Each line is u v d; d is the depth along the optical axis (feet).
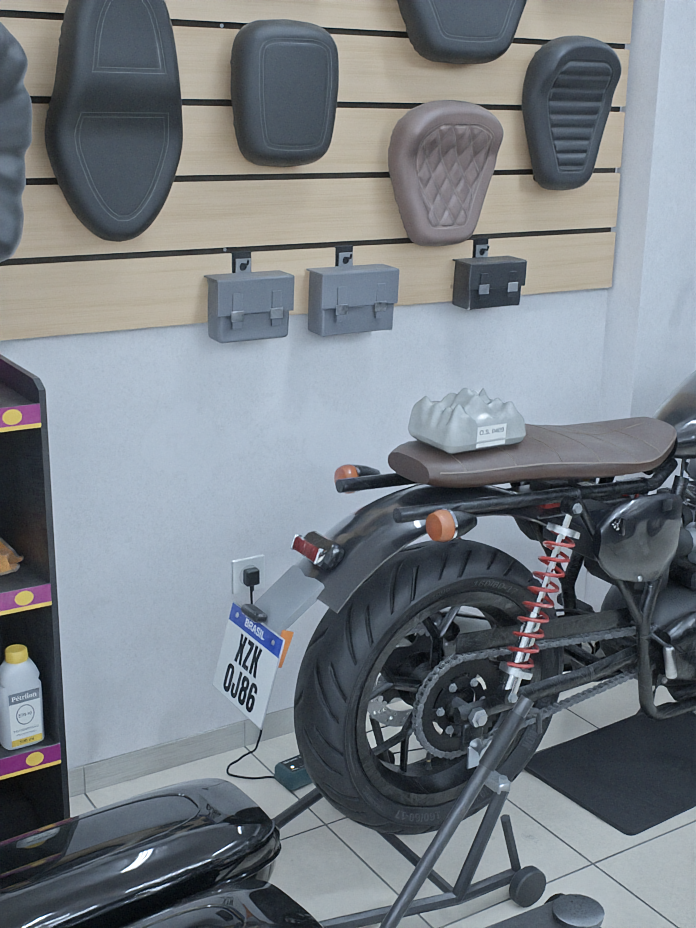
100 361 8.200
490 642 7.867
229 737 9.548
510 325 10.065
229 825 6.628
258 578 9.208
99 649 8.749
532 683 8.009
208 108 8.078
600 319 10.599
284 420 9.108
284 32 7.895
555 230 10.043
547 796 9.031
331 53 8.114
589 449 7.810
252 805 6.870
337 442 9.419
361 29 8.610
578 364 10.593
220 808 6.738
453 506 7.303
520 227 9.761
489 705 7.794
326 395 9.255
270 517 9.259
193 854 6.410
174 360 8.494
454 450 7.363
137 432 8.480
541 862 8.242
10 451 7.359
